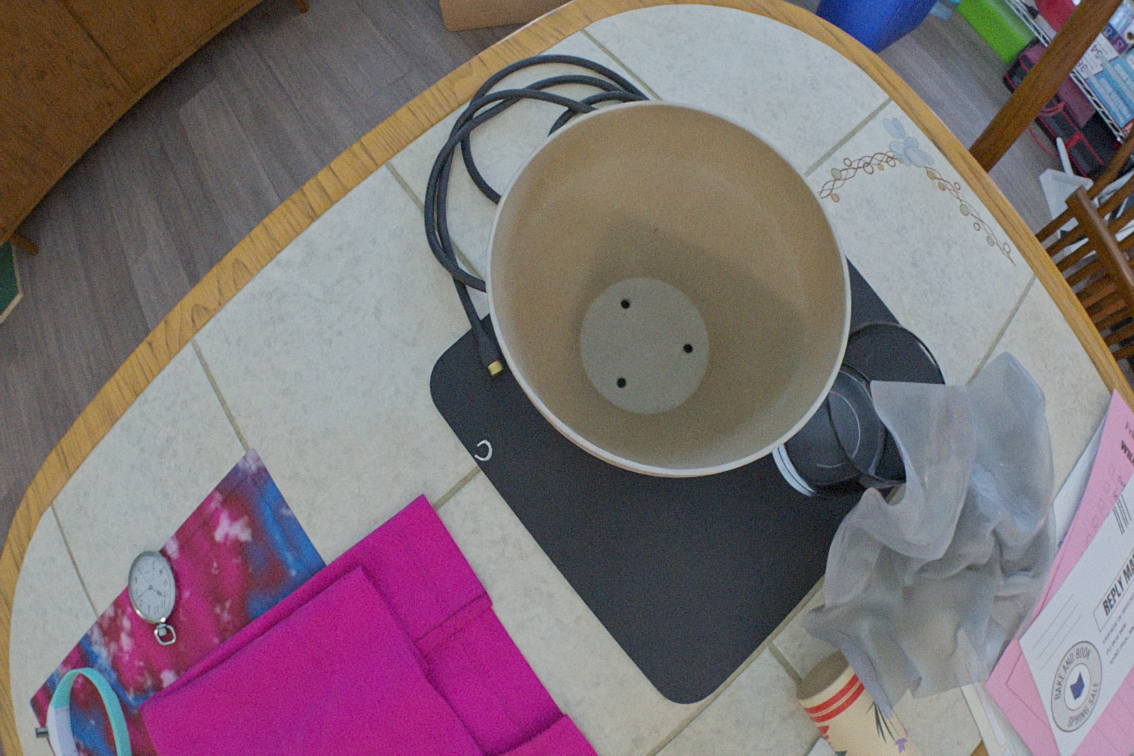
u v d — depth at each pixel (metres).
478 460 0.366
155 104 1.327
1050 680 0.323
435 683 0.336
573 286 0.368
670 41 0.450
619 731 0.334
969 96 1.395
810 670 0.344
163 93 1.336
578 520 0.360
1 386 1.127
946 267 0.411
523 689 0.337
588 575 0.352
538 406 0.252
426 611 0.343
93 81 1.008
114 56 1.020
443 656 0.340
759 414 0.312
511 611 0.350
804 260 0.306
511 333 0.299
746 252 0.346
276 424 0.372
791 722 0.336
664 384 0.374
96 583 0.339
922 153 0.436
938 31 1.454
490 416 0.372
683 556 0.356
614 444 0.320
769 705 0.339
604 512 0.361
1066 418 0.386
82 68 0.956
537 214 0.317
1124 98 1.139
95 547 0.345
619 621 0.346
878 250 0.411
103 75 1.020
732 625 0.347
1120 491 0.359
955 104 1.381
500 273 0.290
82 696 0.316
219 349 0.382
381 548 0.349
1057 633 0.332
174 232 1.230
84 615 0.332
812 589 0.358
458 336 0.388
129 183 1.265
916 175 0.430
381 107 1.308
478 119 0.413
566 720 0.325
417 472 0.368
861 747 0.289
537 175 0.296
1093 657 0.326
